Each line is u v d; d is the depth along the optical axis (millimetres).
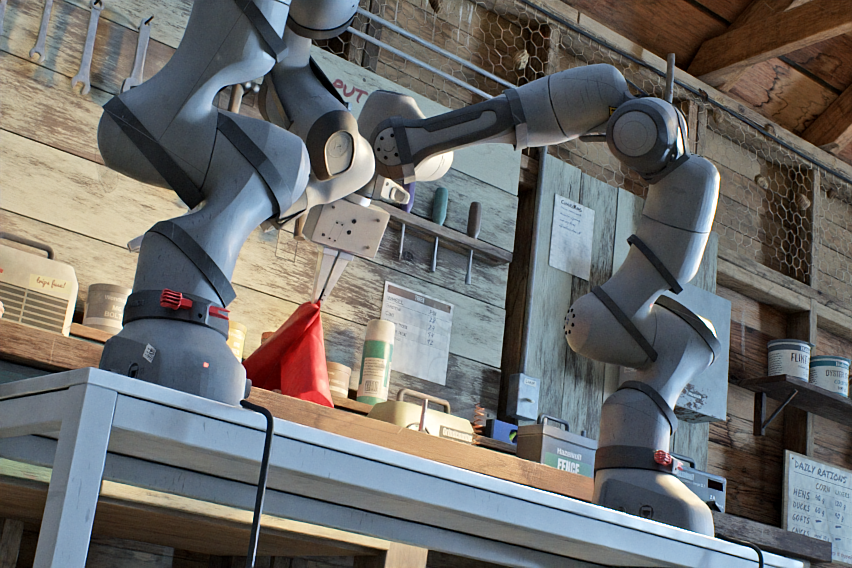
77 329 2318
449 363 3039
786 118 4238
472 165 3191
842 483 3992
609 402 2016
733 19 3875
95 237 2512
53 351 1766
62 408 1202
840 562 3919
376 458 1404
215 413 1269
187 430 1246
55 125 2497
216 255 1462
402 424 2568
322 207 2182
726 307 3560
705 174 1969
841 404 3813
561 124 2031
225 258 1473
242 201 1487
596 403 3337
